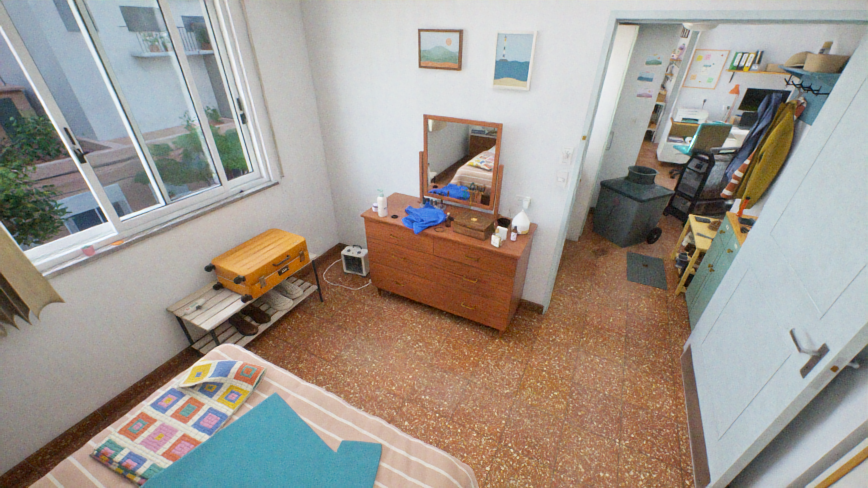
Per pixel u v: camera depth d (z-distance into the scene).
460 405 2.137
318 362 2.392
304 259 2.500
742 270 1.915
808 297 1.323
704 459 1.747
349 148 2.907
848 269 1.172
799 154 1.674
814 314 1.271
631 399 2.192
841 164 1.355
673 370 2.387
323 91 2.746
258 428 1.430
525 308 2.880
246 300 2.186
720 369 1.847
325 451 1.358
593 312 2.866
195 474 1.279
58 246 1.745
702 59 5.488
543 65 1.985
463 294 2.485
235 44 2.172
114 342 1.973
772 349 1.456
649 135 7.862
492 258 2.219
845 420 1.168
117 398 2.051
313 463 1.319
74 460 1.310
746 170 2.631
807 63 2.189
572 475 1.811
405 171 2.766
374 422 1.462
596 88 1.920
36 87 1.495
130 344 2.051
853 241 1.185
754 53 5.063
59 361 1.774
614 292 3.092
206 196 2.265
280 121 2.576
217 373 1.568
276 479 1.270
